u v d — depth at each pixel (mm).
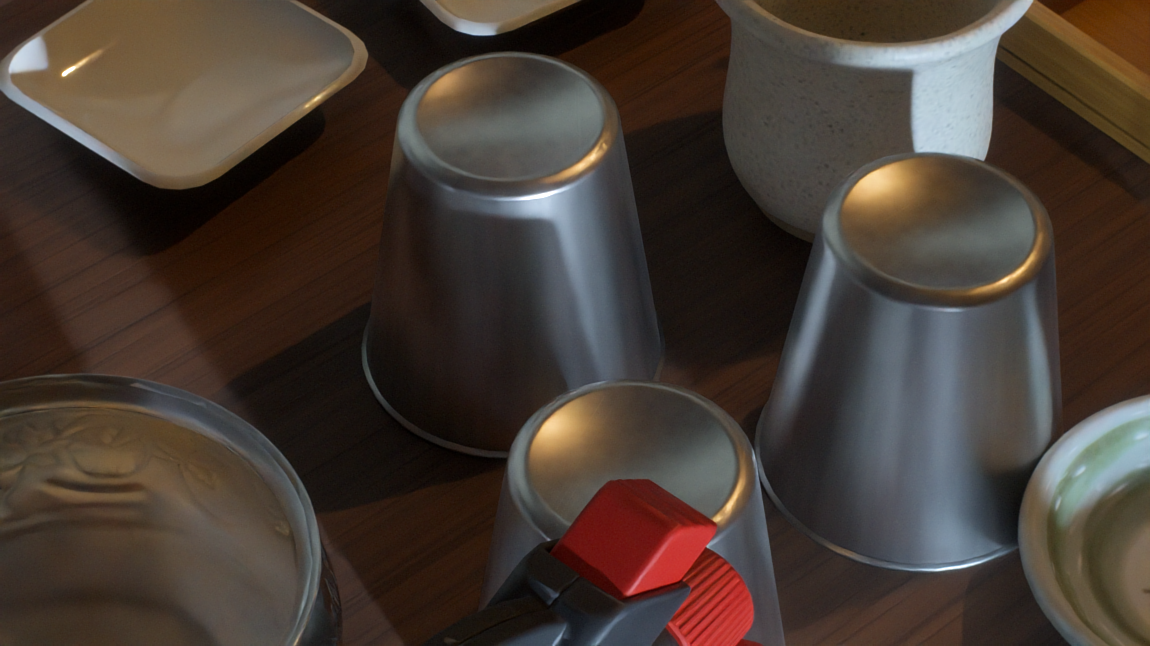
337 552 714
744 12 732
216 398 749
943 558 708
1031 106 827
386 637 696
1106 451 714
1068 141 817
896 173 694
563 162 696
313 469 733
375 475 731
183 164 796
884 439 689
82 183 805
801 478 712
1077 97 820
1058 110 826
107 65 825
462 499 726
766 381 754
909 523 702
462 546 715
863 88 737
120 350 761
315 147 815
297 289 776
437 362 724
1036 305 677
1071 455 707
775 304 773
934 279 669
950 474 693
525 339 714
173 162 797
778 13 793
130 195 801
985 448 691
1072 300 774
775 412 720
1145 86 799
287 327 767
